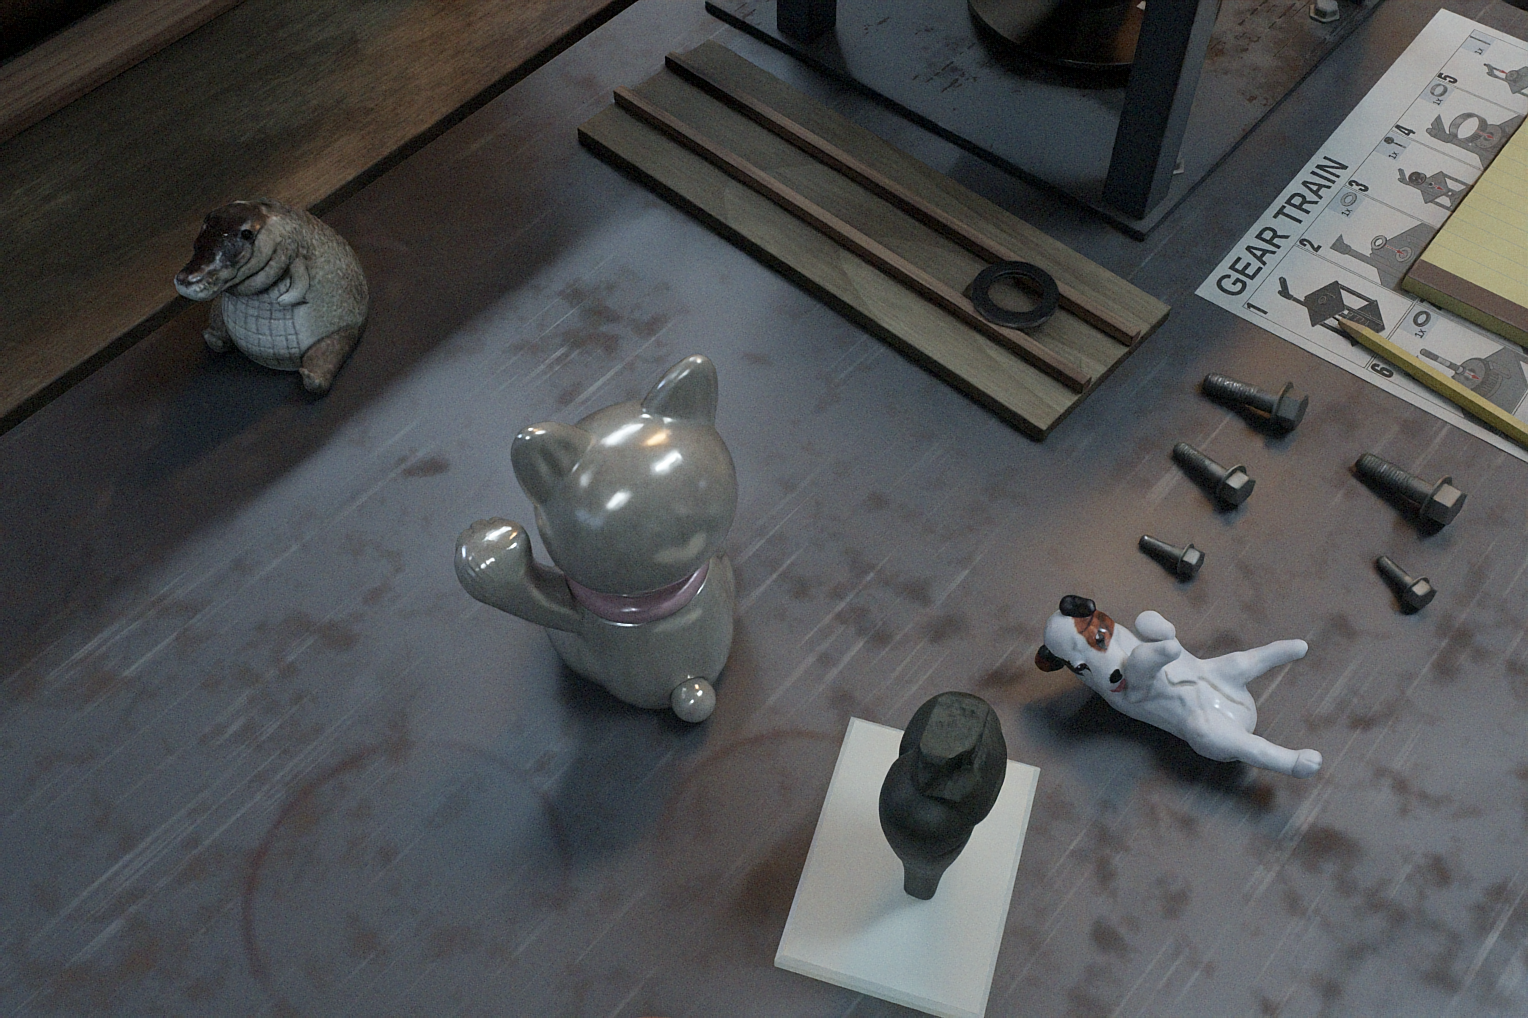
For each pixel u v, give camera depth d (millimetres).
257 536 643
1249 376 690
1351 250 736
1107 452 665
